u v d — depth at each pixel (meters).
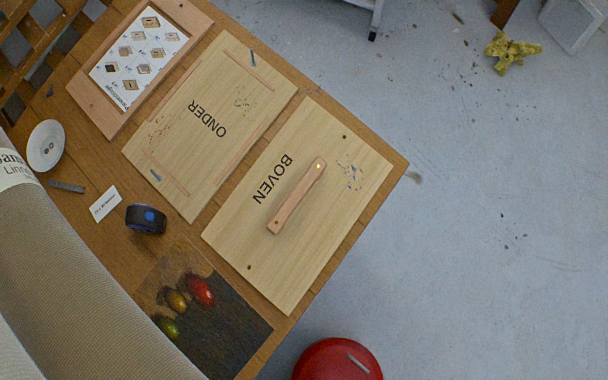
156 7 0.963
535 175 1.642
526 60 1.762
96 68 0.928
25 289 0.354
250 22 1.790
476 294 1.539
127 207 0.799
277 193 0.848
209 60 0.917
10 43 0.995
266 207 0.842
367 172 0.858
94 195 0.861
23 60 0.865
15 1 0.739
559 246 1.576
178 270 0.823
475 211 1.610
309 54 1.754
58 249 0.390
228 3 1.814
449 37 1.779
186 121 0.885
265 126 0.882
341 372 1.173
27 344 0.347
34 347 0.344
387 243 1.584
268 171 0.858
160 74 0.908
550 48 1.781
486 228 1.595
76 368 0.339
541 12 1.755
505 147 1.668
